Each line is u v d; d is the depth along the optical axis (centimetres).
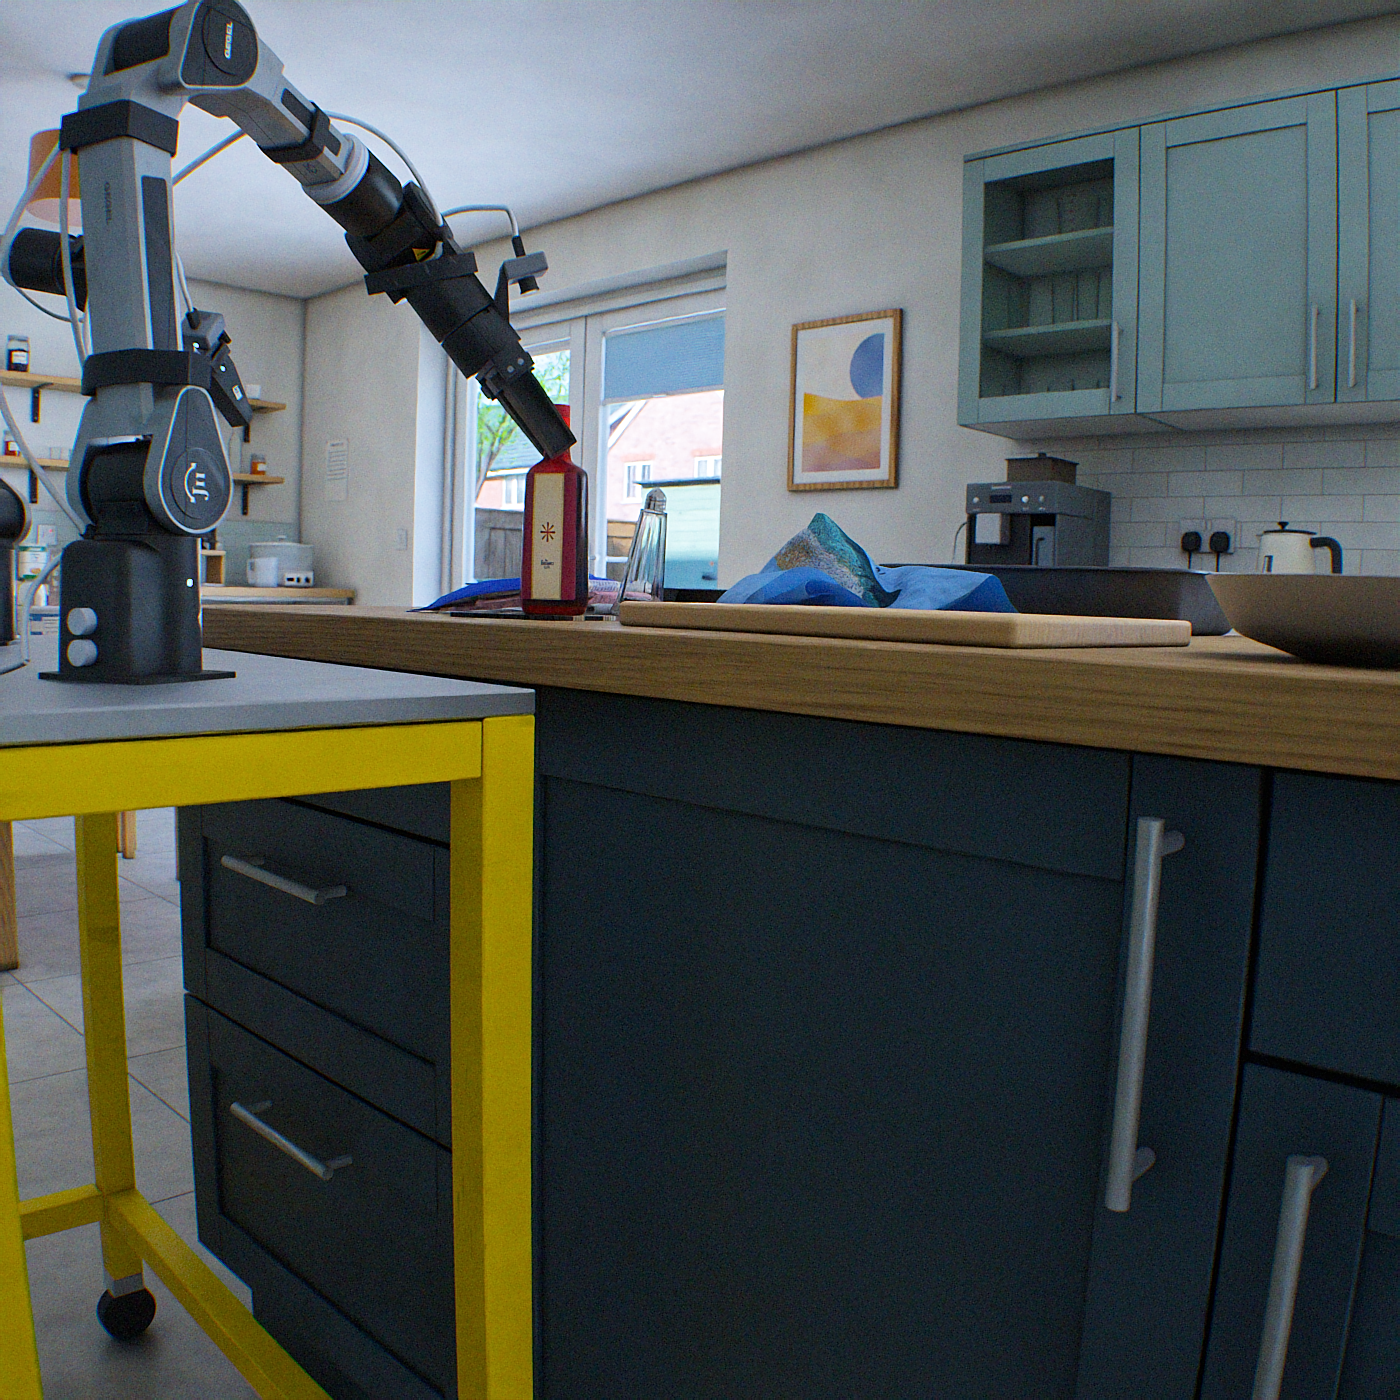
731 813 76.9
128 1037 239.5
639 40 308.1
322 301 594.3
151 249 70.7
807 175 385.9
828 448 383.2
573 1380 90.4
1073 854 60.4
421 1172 102.1
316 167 85.3
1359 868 51.0
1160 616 114.4
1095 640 73.5
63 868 379.0
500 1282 77.2
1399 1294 50.2
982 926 64.8
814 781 71.5
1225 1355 55.2
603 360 483.0
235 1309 114.9
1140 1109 58.2
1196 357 272.6
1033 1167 63.0
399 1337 107.7
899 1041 68.7
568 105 353.6
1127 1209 55.3
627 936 83.8
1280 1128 53.5
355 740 67.5
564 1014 88.8
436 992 99.0
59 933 308.0
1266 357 261.6
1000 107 337.5
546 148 390.5
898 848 68.4
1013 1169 63.9
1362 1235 50.9
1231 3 268.1
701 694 73.3
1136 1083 54.7
